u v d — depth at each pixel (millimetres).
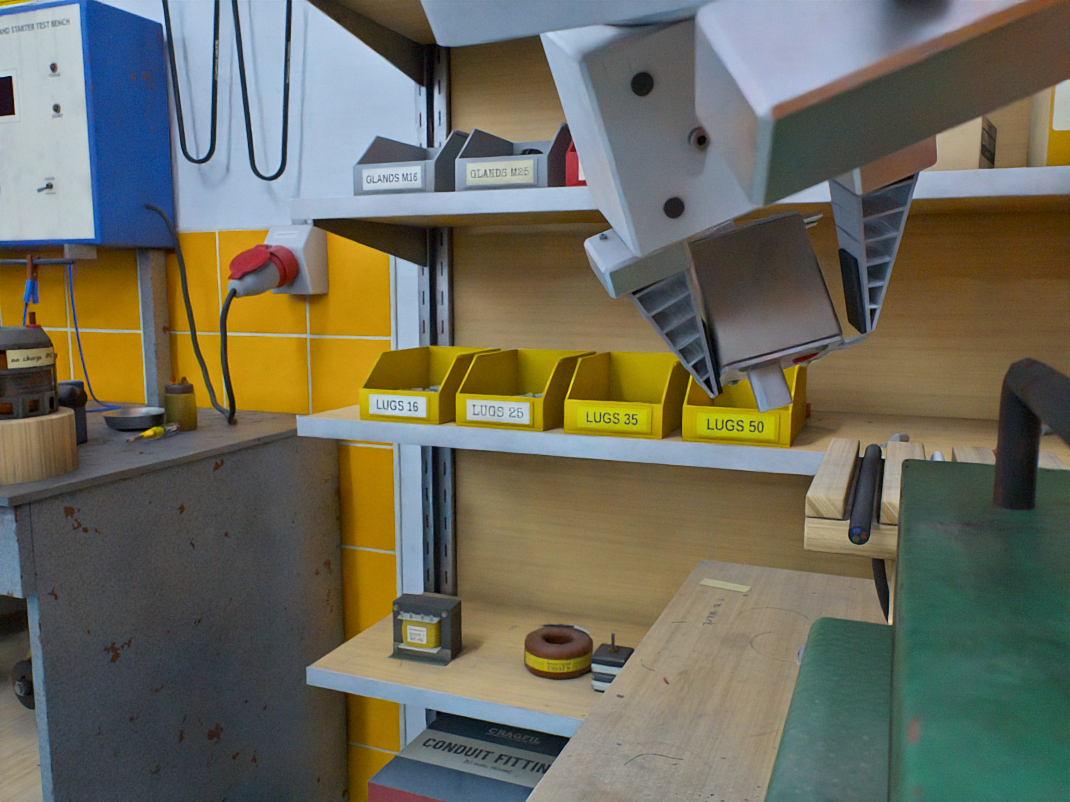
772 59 132
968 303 1246
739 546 1412
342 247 1631
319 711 1655
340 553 1692
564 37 247
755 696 668
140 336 1841
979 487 234
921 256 1261
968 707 112
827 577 938
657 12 184
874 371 1304
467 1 206
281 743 1554
